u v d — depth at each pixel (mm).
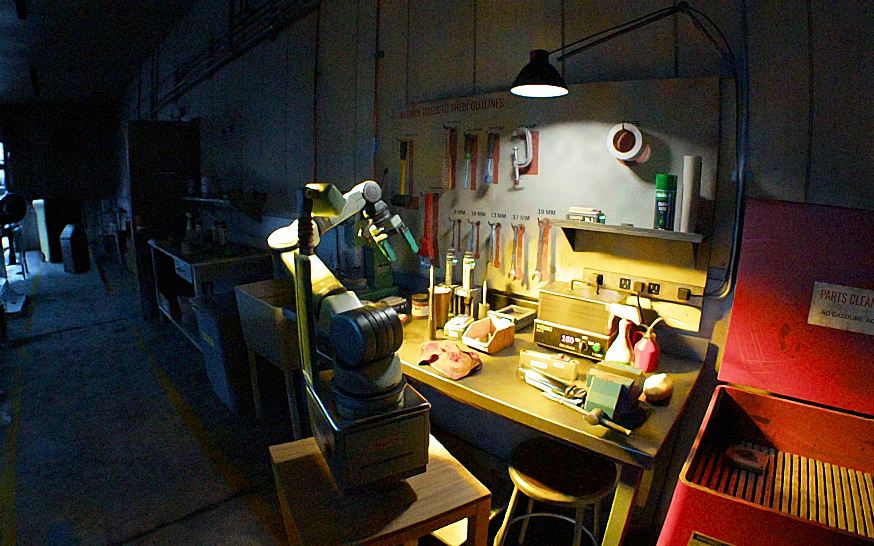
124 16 4001
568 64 1420
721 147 1132
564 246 1513
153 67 5279
